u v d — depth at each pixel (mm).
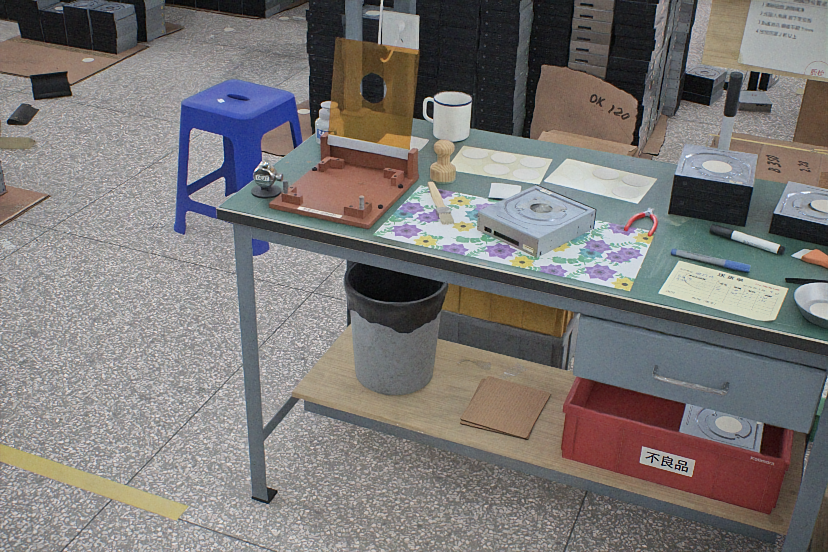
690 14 4290
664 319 1693
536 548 2237
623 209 1990
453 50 3780
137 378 2739
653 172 2147
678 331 1722
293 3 5931
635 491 2154
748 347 1686
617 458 2160
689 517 2131
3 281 3156
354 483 2403
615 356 1778
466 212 1958
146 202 3655
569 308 1784
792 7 1909
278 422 2377
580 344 1795
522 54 3783
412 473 2438
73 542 2216
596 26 3713
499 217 1852
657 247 1858
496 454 2255
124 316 3002
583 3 3698
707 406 1754
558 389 2443
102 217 3545
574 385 2206
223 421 2590
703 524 2315
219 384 2725
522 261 1797
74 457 2456
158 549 2205
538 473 2233
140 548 2206
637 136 3855
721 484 2097
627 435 2131
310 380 2448
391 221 1917
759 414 1722
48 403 2635
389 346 2320
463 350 2576
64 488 2362
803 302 1693
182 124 3288
